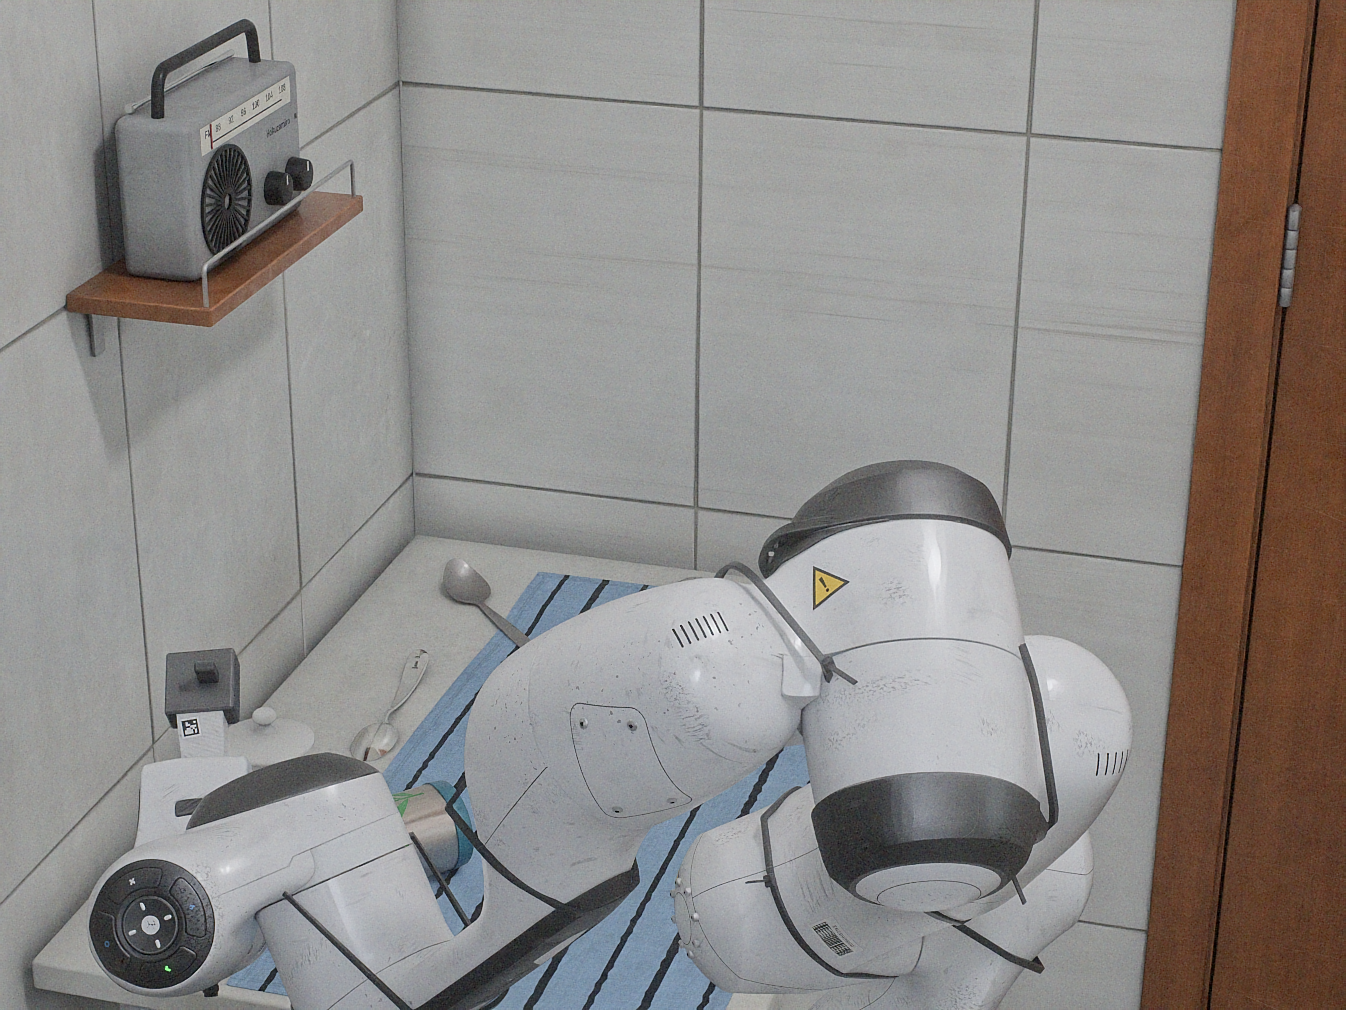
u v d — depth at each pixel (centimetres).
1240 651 247.6
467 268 254.2
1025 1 229.2
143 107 191.0
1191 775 252.7
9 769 190.0
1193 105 228.7
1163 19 226.6
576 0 240.5
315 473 239.8
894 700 120.0
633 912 201.1
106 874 140.5
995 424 245.4
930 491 124.8
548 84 244.5
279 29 220.5
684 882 151.3
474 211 251.6
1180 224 233.2
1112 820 258.3
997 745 120.2
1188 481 242.4
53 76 184.3
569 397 256.6
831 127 238.6
